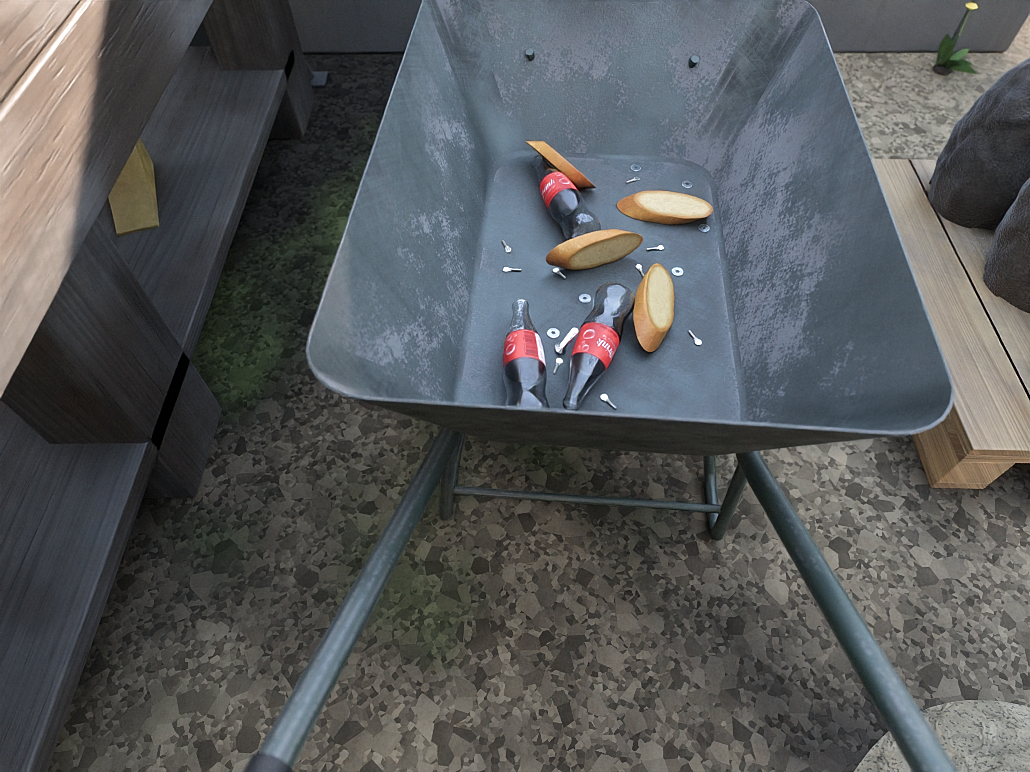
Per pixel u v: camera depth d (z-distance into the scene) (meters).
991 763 0.919
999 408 1.167
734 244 1.054
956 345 1.249
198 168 1.457
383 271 0.800
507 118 1.195
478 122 1.167
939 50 2.040
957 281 1.345
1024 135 1.271
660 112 1.175
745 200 1.063
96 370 0.927
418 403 0.613
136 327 1.026
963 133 1.364
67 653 0.871
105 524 0.975
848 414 0.723
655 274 0.990
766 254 0.965
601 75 1.151
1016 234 1.241
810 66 1.004
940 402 0.622
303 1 1.979
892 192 1.506
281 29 1.678
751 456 0.860
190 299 1.233
